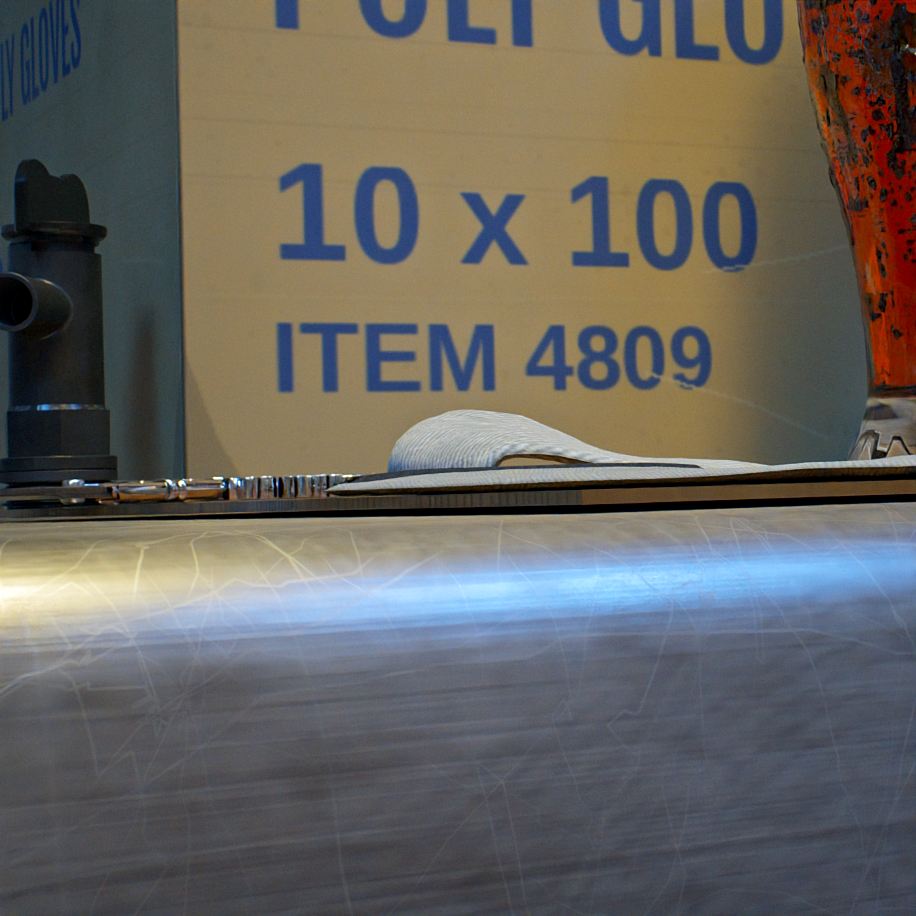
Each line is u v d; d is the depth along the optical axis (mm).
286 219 587
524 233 619
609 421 628
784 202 659
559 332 622
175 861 170
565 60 628
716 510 225
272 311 584
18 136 738
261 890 173
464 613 184
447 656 182
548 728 186
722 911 193
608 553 194
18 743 164
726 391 646
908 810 203
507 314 615
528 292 619
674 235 641
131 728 169
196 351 574
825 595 201
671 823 191
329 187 593
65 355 561
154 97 596
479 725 183
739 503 316
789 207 660
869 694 202
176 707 170
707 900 192
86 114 660
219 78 581
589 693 188
